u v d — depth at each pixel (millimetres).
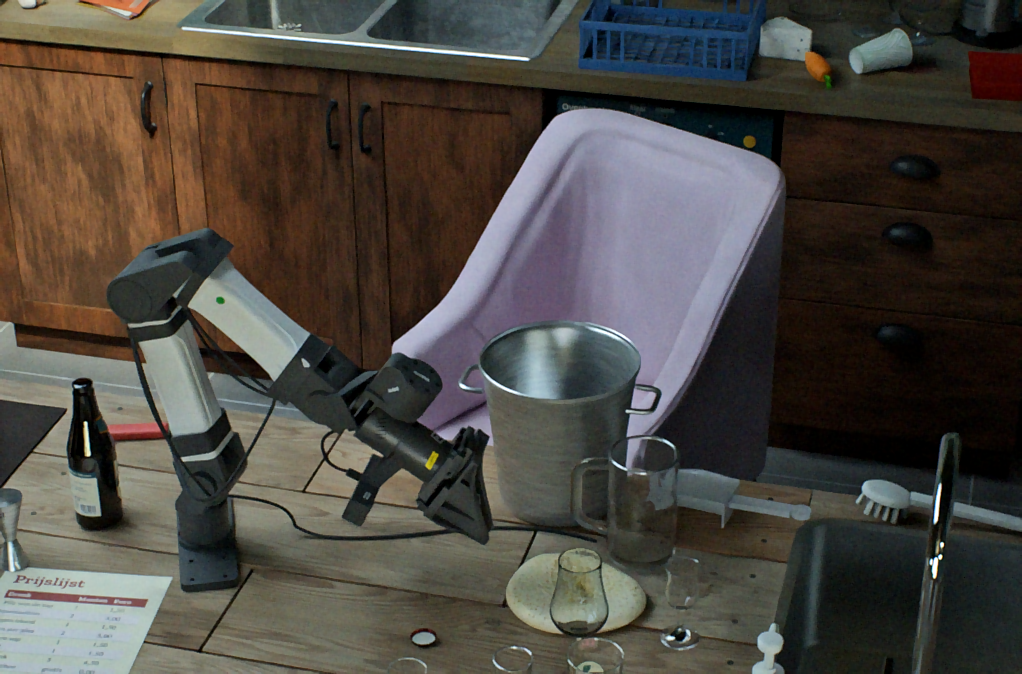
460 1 4527
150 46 4272
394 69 4143
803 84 3974
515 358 2561
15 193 4592
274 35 4238
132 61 4327
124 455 2674
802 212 4079
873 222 4048
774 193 3372
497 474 2550
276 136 4332
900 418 4254
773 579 2413
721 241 3382
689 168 3525
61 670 2267
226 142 4373
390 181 4311
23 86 4442
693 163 3523
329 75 4215
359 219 4370
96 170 4501
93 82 4389
